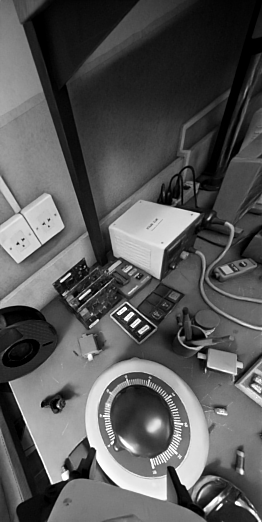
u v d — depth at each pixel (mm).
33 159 340
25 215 368
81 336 474
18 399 438
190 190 593
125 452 230
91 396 278
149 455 195
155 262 437
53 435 374
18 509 112
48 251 489
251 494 256
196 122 543
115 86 352
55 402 375
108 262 580
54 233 437
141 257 463
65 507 95
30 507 114
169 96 436
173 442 220
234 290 413
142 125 438
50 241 474
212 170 652
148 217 449
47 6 184
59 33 199
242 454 272
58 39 205
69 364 444
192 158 591
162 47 362
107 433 246
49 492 124
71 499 101
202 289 429
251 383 312
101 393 274
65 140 297
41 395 425
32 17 193
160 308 438
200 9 364
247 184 377
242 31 454
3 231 360
